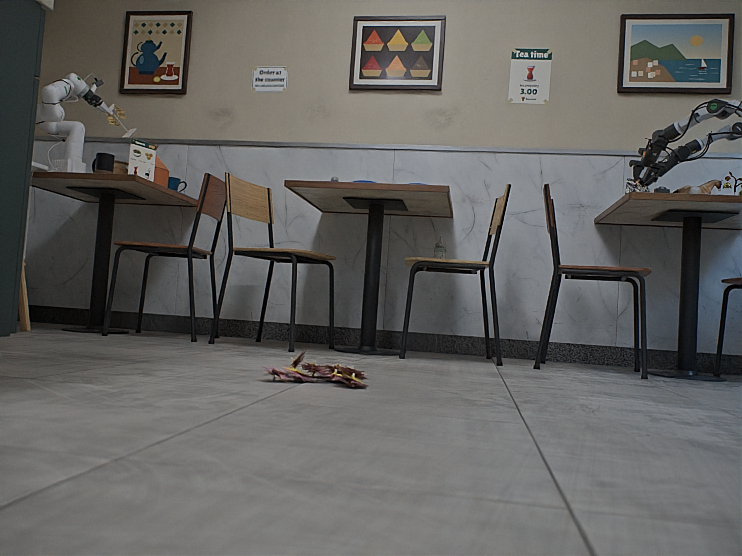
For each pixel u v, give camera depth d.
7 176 1.451
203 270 3.553
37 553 0.503
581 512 0.706
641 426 1.338
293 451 0.906
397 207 3.076
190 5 3.660
